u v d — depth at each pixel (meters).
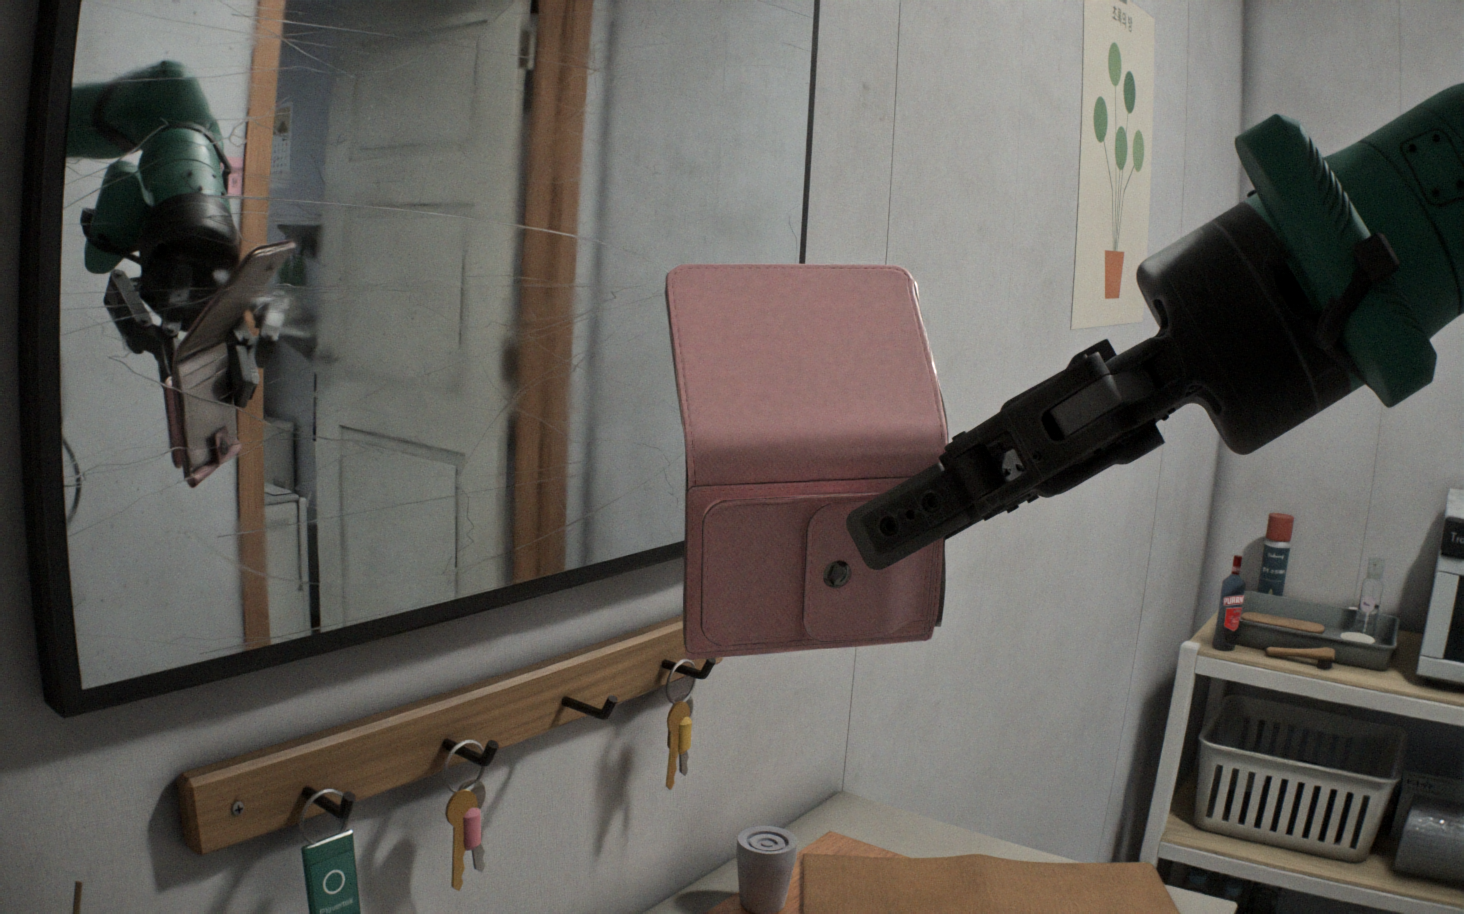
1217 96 1.791
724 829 0.843
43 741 0.406
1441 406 1.812
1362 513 1.919
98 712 0.428
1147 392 0.347
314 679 0.525
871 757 1.028
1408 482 1.862
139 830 0.448
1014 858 0.864
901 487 0.388
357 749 0.532
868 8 0.844
